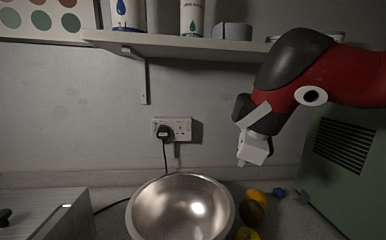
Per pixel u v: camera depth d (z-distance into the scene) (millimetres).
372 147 381
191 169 647
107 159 606
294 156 712
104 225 458
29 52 482
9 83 498
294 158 716
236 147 667
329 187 488
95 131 574
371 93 217
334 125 473
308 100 266
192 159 652
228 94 597
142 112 576
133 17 359
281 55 230
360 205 405
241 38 385
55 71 505
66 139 570
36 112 532
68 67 506
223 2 509
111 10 358
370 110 385
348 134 434
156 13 495
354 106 261
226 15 521
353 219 421
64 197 341
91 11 463
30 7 443
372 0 565
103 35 326
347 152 435
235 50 368
